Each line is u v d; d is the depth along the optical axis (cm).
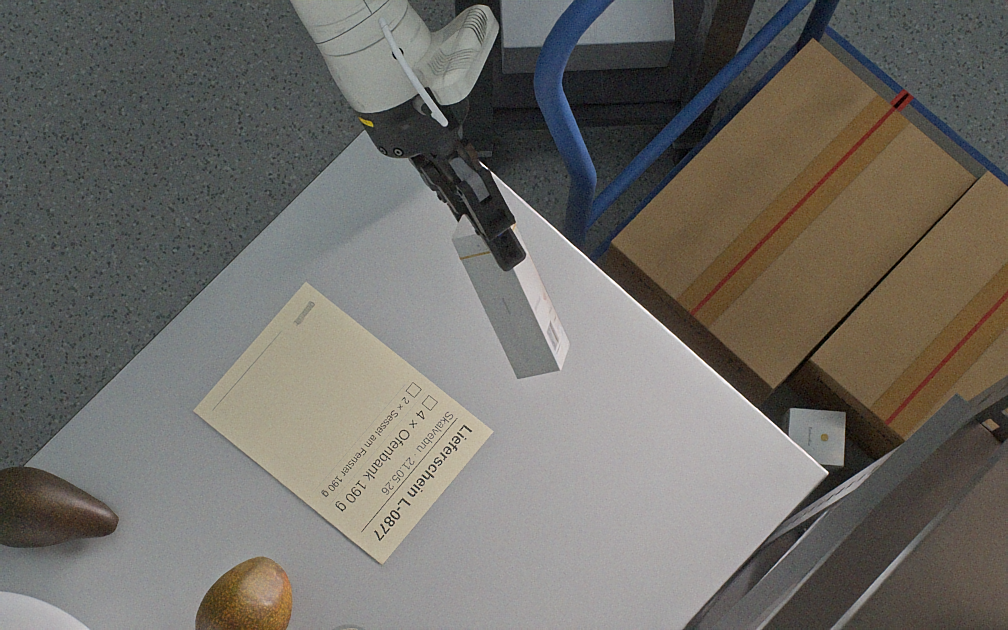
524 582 170.9
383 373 174.4
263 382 174.3
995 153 271.0
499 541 171.5
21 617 154.1
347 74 139.6
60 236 269.7
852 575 127.1
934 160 233.8
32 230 269.8
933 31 274.4
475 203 142.8
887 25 274.6
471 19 140.6
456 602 170.6
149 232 269.7
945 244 230.3
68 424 173.8
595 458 172.9
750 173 233.6
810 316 230.3
